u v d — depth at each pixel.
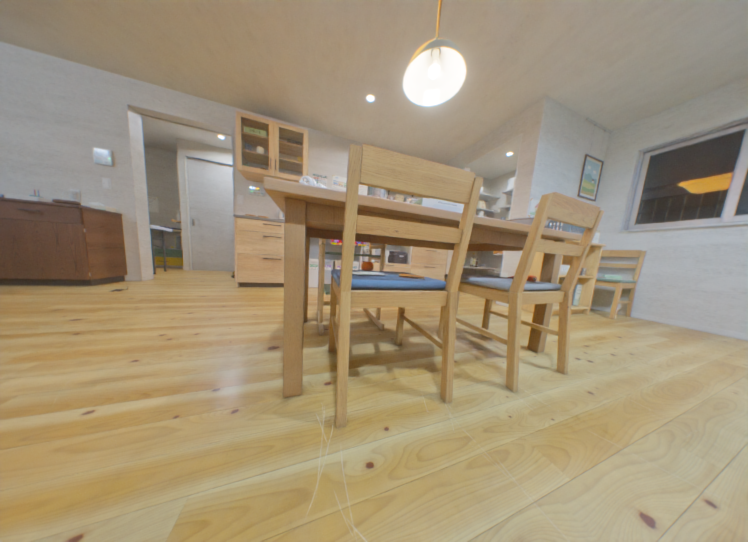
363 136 2.725
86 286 1.835
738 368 1.049
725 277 1.641
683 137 1.856
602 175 2.359
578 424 0.597
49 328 0.974
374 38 1.486
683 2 1.177
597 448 0.520
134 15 1.442
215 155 3.290
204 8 1.370
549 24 1.328
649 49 1.435
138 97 2.043
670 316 1.887
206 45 1.624
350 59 1.659
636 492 0.422
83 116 1.933
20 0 1.396
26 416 0.501
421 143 2.797
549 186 2.074
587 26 1.325
